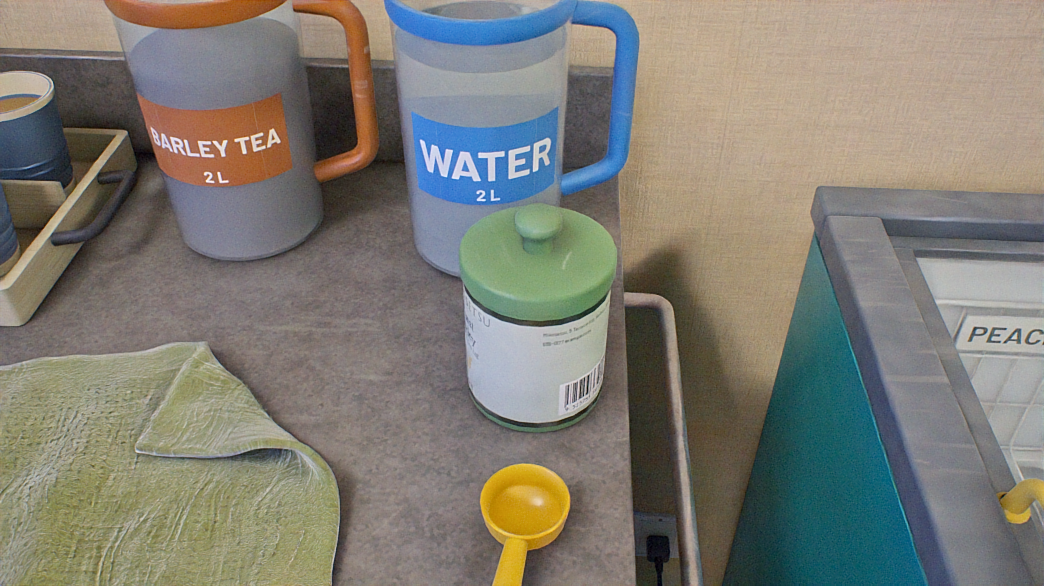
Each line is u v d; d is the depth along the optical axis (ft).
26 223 2.294
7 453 1.754
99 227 2.158
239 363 1.978
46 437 1.792
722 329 3.072
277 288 2.174
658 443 3.454
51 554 1.568
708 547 3.850
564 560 1.605
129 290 2.165
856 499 2.039
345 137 2.562
